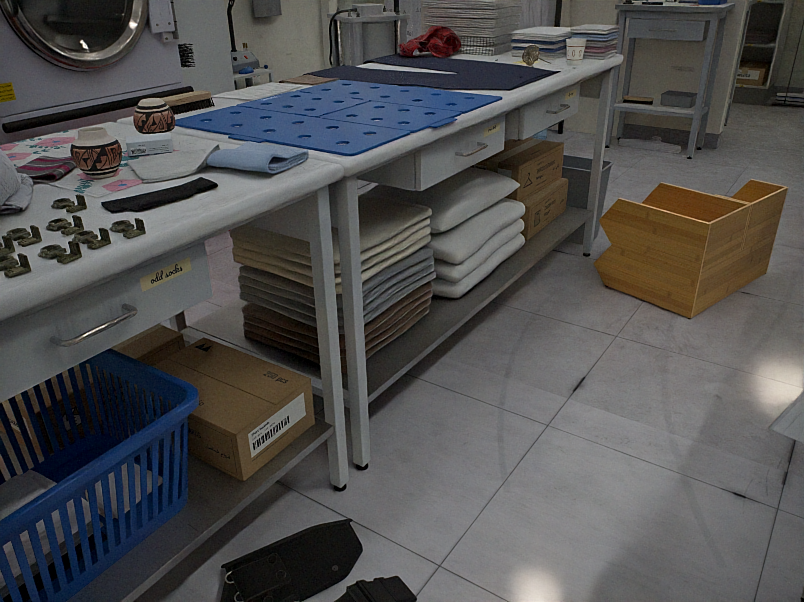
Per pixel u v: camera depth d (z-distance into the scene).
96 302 1.018
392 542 1.580
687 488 1.719
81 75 2.971
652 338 2.375
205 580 1.493
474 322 2.499
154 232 1.045
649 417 1.979
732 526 1.605
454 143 1.794
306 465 1.821
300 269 1.731
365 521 1.639
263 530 1.619
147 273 1.082
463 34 2.698
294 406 1.539
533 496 1.704
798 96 5.649
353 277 1.531
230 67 4.442
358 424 1.724
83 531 1.169
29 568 1.095
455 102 1.846
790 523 1.610
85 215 1.117
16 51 2.726
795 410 1.995
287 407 1.518
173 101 1.775
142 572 1.245
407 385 2.146
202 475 1.473
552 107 2.283
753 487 1.718
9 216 1.121
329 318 1.494
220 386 1.545
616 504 1.674
